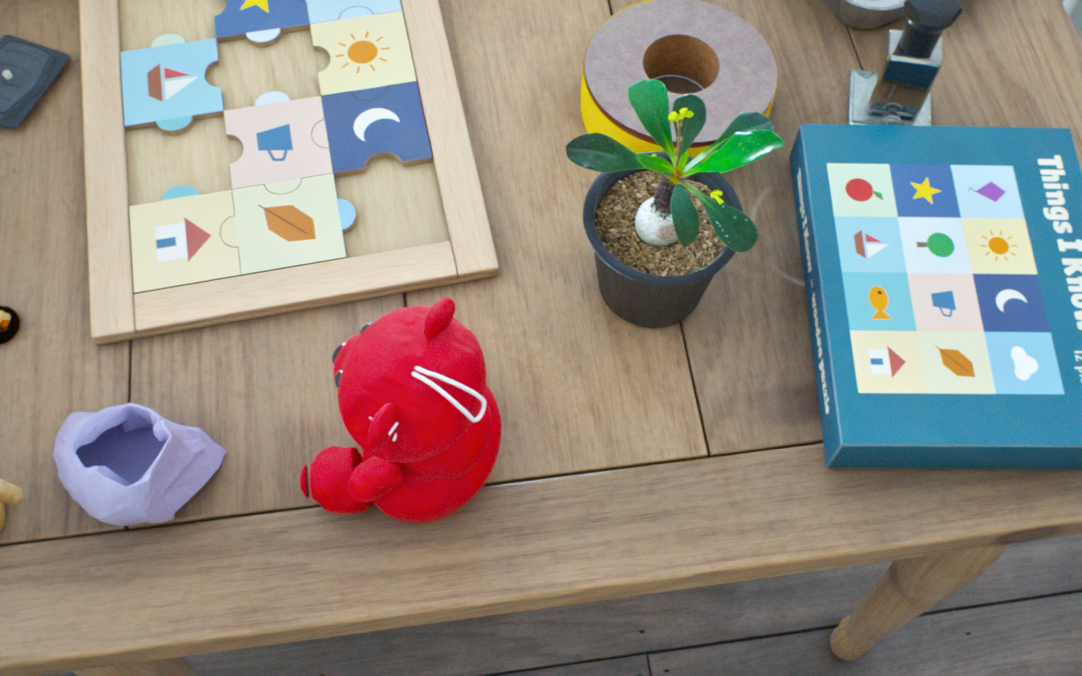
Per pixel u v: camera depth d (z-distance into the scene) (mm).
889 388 700
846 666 1407
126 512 652
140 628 668
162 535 694
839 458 702
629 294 719
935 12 751
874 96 827
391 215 795
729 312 771
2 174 812
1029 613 1441
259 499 705
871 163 777
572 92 855
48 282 772
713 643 1422
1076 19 1409
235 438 723
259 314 759
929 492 715
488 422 653
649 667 1409
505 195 811
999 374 706
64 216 796
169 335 755
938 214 760
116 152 807
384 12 871
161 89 834
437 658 1402
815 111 851
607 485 714
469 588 682
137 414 678
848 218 757
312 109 828
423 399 580
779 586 1451
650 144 786
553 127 839
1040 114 854
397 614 676
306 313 765
